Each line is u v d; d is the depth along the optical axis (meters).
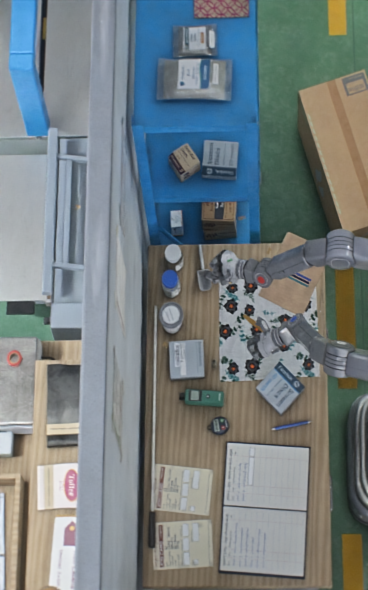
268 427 5.553
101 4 4.828
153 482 5.494
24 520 5.466
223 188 5.613
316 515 5.436
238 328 5.684
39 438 5.017
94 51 4.773
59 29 6.268
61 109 6.144
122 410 4.947
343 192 6.485
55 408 5.026
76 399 5.030
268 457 5.502
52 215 5.811
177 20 5.303
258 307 5.709
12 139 6.129
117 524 4.746
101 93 4.722
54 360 5.104
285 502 5.443
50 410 5.024
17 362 5.533
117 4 4.926
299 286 5.726
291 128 6.937
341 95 6.639
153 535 5.421
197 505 5.470
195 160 5.594
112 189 4.704
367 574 6.246
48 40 6.253
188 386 5.622
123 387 4.989
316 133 6.584
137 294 5.560
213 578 5.381
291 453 5.502
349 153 6.545
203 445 5.544
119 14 4.990
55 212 5.913
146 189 5.545
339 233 5.077
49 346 5.681
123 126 5.087
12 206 5.986
